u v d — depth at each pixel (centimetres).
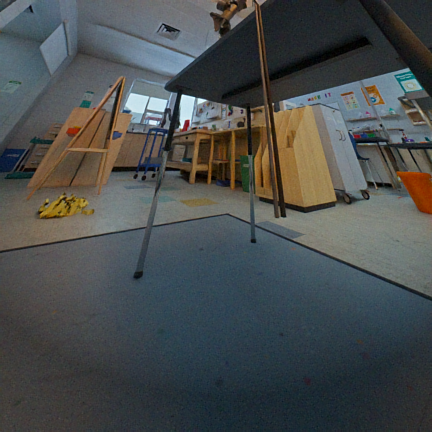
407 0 40.8
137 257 67.3
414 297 51.7
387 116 456.1
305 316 44.2
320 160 170.3
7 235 81.3
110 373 31.4
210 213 123.2
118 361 33.2
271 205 150.2
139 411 26.9
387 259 71.7
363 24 48.3
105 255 67.9
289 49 60.2
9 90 397.8
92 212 114.0
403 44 24.0
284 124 209.2
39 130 395.8
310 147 170.9
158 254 69.8
